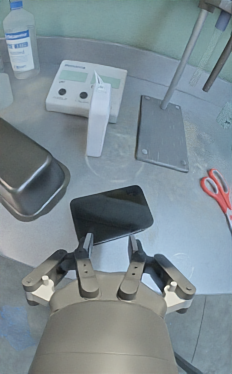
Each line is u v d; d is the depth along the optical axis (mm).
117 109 360
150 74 479
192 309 894
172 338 797
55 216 282
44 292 112
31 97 415
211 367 646
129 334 54
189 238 281
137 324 60
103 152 349
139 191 276
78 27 398
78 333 56
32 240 260
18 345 713
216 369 628
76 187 309
